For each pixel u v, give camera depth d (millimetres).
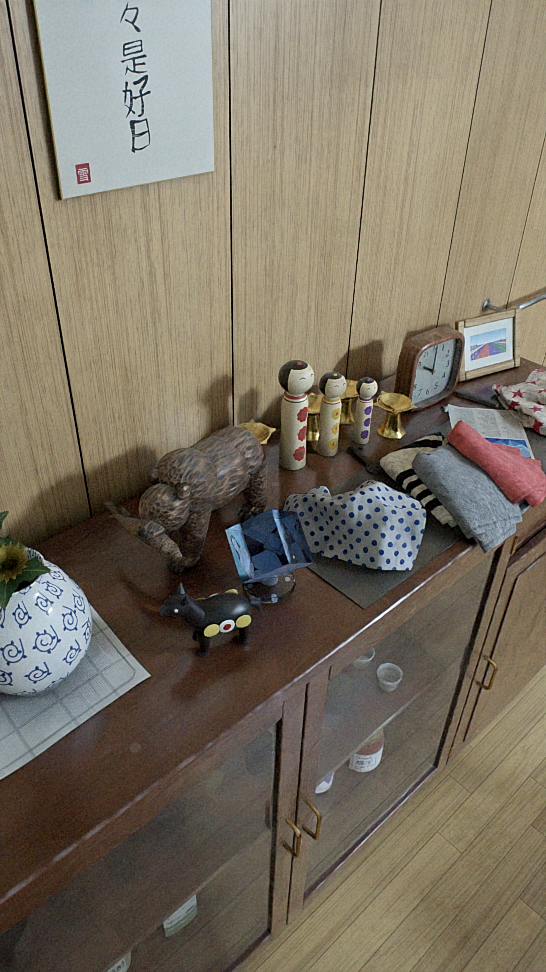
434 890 1624
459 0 1235
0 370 964
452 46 1277
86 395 1082
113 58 864
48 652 812
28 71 813
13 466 1050
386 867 1665
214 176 1057
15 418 1015
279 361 1353
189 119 974
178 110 956
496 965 1500
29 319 959
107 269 1006
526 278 1882
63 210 920
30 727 854
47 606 811
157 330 1118
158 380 1167
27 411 1023
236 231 1134
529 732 1970
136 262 1033
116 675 918
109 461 1175
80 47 831
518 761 1897
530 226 1770
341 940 1536
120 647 957
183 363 1187
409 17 1174
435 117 1335
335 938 1539
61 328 999
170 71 922
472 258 1653
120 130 913
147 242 1030
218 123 1019
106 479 1189
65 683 908
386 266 1444
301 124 1124
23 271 922
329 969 1490
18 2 772
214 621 918
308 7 1031
